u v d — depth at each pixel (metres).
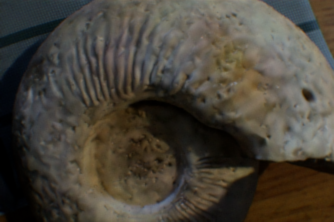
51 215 0.092
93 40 0.085
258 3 0.089
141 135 0.093
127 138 0.093
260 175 0.129
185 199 0.087
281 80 0.077
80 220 0.089
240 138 0.077
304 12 0.125
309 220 0.131
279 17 0.088
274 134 0.073
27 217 0.126
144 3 0.086
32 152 0.091
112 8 0.088
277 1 0.125
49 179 0.089
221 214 0.090
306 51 0.084
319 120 0.077
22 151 0.094
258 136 0.073
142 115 0.089
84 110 0.083
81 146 0.086
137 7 0.086
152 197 0.093
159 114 0.088
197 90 0.076
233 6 0.084
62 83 0.085
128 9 0.086
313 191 0.130
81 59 0.084
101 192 0.092
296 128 0.074
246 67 0.077
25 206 0.125
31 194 0.096
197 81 0.076
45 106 0.087
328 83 0.082
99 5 0.091
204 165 0.087
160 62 0.078
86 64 0.083
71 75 0.084
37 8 0.122
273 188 0.129
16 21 0.121
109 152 0.094
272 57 0.078
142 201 0.094
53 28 0.122
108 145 0.092
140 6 0.086
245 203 0.094
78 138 0.085
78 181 0.087
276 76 0.076
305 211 0.130
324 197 0.130
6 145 0.123
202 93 0.075
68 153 0.085
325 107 0.078
